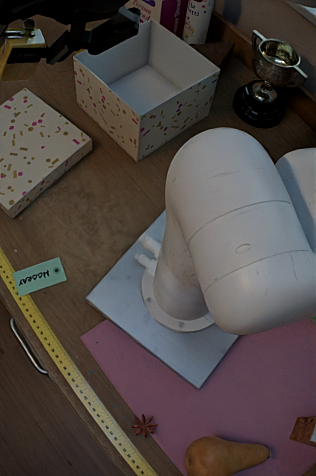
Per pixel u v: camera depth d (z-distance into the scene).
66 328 0.594
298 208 0.379
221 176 0.326
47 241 0.644
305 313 0.323
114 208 0.676
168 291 0.514
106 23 0.352
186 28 0.781
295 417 0.566
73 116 0.743
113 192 0.687
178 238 0.410
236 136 0.344
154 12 0.748
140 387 0.570
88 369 0.574
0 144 0.671
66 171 0.695
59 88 0.769
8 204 0.629
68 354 0.580
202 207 0.329
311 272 0.302
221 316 0.317
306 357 0.603
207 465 0.474
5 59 0.355
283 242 0.306
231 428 0.555
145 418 0.553
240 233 0.310
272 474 0.529
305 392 0.582
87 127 0.735
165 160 0.720
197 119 0.748
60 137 0.685
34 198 0.667
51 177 0.667
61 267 0.629
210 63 0.666
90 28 0.769
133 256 0.629
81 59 0.665
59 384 0.562
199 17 0.741
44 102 0.714
